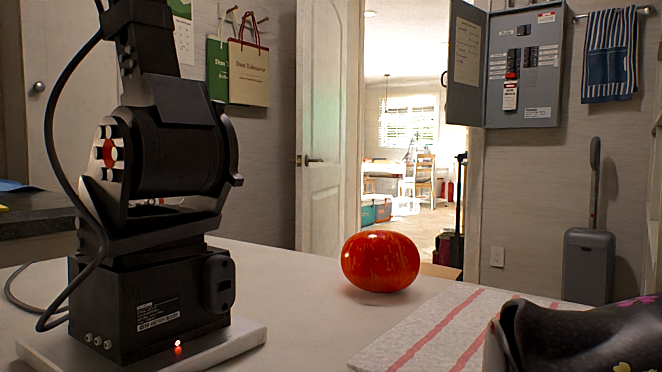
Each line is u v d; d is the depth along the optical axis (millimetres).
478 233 2483
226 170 344
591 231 2030
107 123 308
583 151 2196
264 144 2767
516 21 2260
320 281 571
